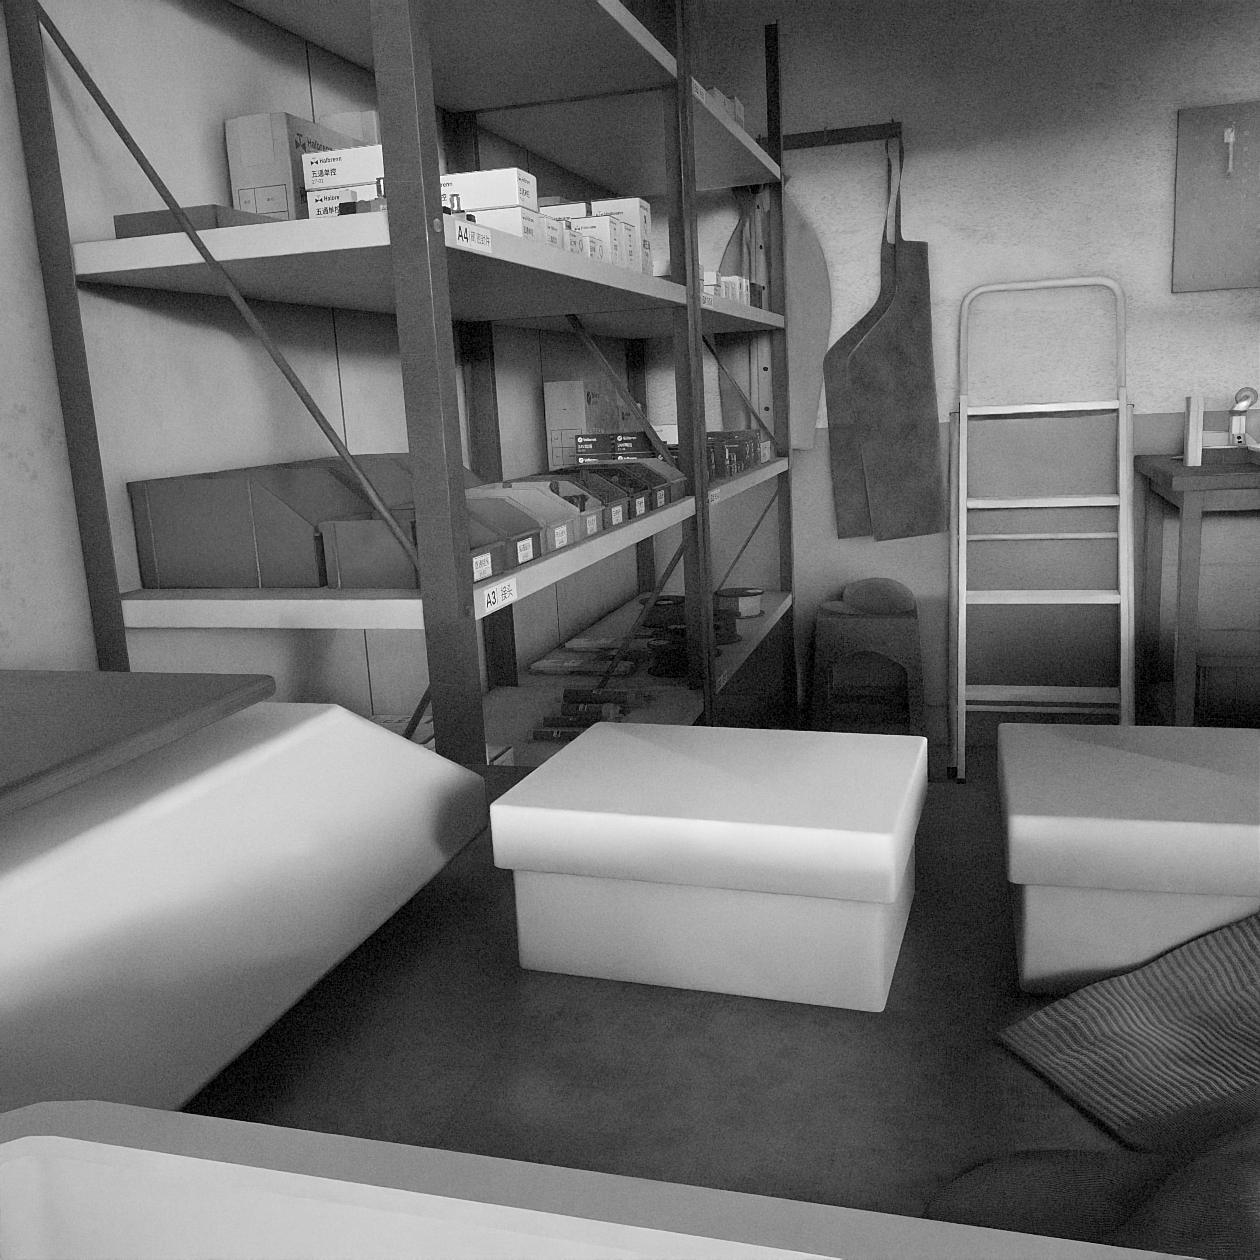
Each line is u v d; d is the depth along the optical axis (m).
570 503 1.613
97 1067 0.223
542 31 1.738
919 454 3.245
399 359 2.018
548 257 1.441
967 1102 0.254
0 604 1.198
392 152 1.110
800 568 3.508
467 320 2.230
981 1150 0.238
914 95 3.162
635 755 0.349
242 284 1.409
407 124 1.100
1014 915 0.328
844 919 0.290
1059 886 0.290
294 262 1.228
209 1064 0.255
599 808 0.306
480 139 2.339
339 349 1.829
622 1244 0.114
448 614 1.192
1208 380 3.103
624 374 3.293
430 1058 0.283
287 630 1.696
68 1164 0.132
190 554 1.352
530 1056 0.281
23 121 1.213
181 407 1.468
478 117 2.242
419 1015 0.303
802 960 0.296
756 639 2.797
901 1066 0.269
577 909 0.314
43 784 0.223
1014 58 3.077
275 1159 0.127
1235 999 0.277
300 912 0.289
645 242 1.950
